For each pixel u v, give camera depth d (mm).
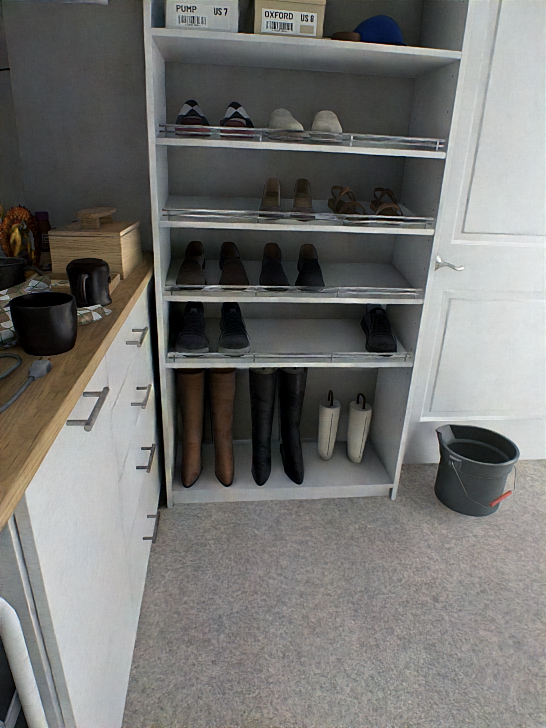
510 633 1358
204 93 1598
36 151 1610
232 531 1717
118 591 1037
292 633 1341
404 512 1850
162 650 1275
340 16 1550
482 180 1689
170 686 1184
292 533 1720
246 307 1902
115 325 950
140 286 1261
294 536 1706
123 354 1122
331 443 1988
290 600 1447
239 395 2048
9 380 683
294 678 1217
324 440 1983
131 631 1181
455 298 1859
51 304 823
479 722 1123
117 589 1027
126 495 1145
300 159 1711
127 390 1170
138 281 1290
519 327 1931
